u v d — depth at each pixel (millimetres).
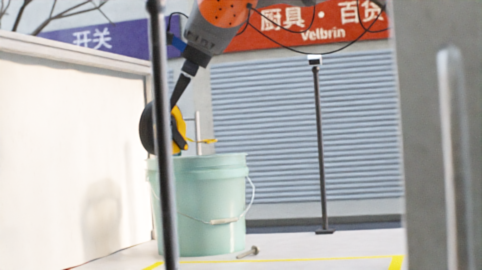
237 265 1922
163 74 839
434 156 516
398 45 522
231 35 1598
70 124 2078
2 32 1672
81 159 2128
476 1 507
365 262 1828
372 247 2065
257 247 2067
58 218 1997
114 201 2339
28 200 1857
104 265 2036
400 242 2116
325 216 2443
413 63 519
